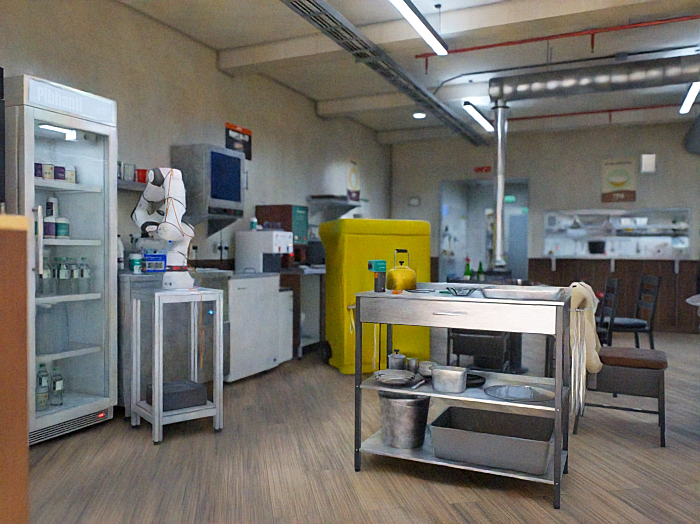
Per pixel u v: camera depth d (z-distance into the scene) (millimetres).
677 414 3673
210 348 4067
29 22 3451
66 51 3686
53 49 3601
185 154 4497
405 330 4940
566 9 3848
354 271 4764
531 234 8115
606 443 3106
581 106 6914
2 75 2727
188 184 4489
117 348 3401
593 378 4699
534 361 5406
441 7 4101
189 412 3150
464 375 2528
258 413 3624
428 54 4825
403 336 4933
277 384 4406
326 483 2546
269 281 4765
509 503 2358
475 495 2433
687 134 6945
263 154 5757
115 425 3356
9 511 1218
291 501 2361
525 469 2394
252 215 5601
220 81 5116
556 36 4399
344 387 4326
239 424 3393
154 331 3009
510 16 4003
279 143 6026
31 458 2820
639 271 7546
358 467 2679
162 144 4477
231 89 5264
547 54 4701
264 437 3162
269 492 2447
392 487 2508
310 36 4675
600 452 2966
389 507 2313
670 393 4219
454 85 6049
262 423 3416
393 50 4570
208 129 4977
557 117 7359
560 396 2295
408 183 8877
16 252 1223
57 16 3623
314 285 5702
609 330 4089
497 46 4596
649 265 7495
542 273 8063
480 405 3851
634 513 2276
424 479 2599
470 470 2709
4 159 2738
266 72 5680
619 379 3168
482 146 8385
